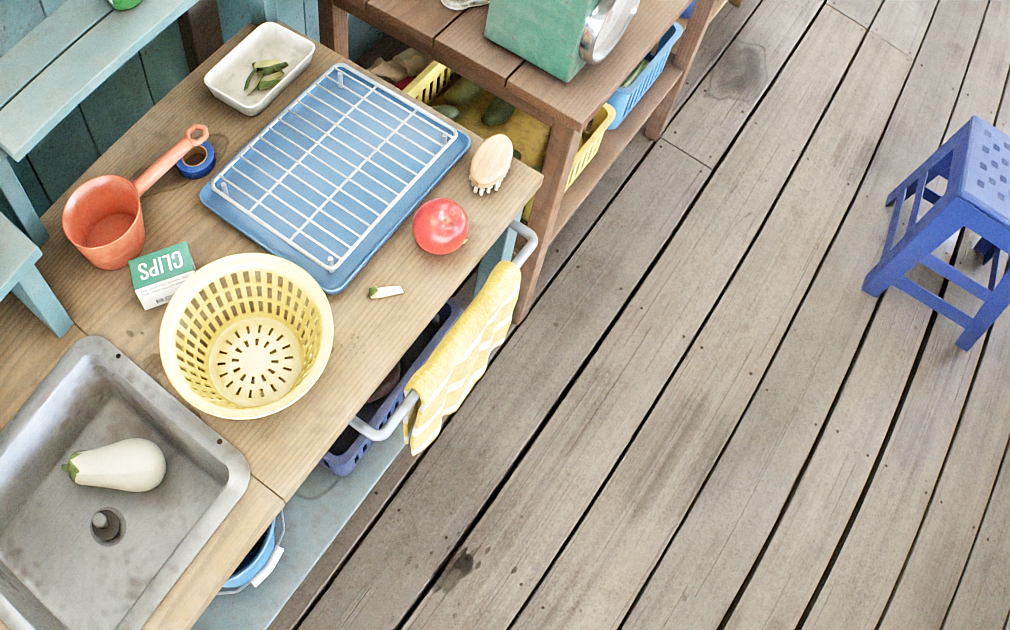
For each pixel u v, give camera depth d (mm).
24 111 832
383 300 1191
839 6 2805
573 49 1307
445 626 1724
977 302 2306
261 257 1090
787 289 2218
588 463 1931
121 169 1226
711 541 1885
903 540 1944
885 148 2515
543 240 1713
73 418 1118
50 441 1088
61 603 1037
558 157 1481
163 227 1192
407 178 1282
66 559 1066
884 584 1887
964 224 1913
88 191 1123
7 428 1016
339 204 1199
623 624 1779
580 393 2004
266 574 1337
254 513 1034
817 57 2652
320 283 1183
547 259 2152
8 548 1054
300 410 1104
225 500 1030
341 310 1176
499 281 1276
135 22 907
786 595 1849
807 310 2196
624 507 1895
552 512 1869
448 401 1367
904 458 2045
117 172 1222
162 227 1192
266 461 1066
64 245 1154
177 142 1261
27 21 1062
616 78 1412
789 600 1845
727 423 2022
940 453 2066
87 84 859
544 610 1767
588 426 1970
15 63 860
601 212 2243
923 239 2015
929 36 2831
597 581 1811
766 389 2075
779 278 2230
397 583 1749
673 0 1528
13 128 820
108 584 1064
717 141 2408
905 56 2744
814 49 2668
